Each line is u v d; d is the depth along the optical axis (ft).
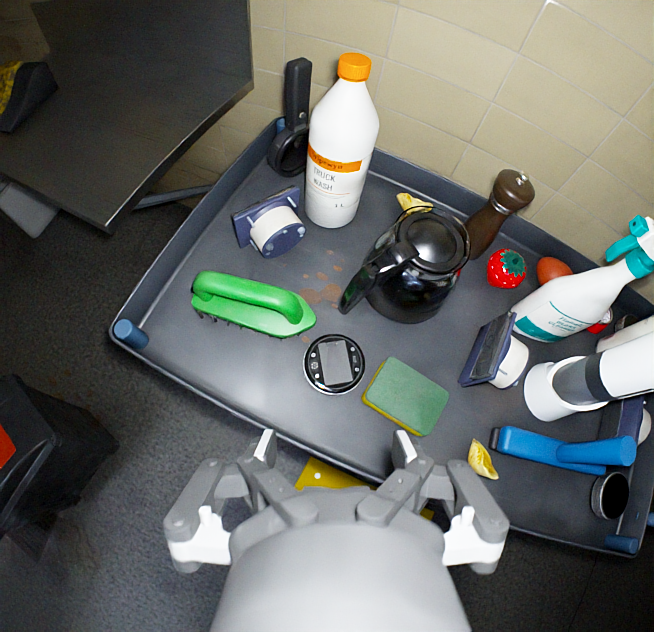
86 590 2.569
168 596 2.727
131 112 1.997
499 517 0.349
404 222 1.224
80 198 1.678
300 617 0.168
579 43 1.098
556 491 1.257
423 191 1.792
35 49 2.500
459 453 1.308
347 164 1.238
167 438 3.437
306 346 1.430
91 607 2.489
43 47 2.449
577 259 1.612
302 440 1.278
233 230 1.613
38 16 1.989
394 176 1.794
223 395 1.318
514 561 3.157
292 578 0.208
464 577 3.076
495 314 1.575
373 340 1.467
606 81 1.173
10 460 1.748
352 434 1.308
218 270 1.524
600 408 1.431
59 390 3.453
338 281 1.559
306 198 1.567
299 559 0.228
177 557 0.338
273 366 1.384
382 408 1.257
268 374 1.369
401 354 1.454
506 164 1.991
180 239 1.425
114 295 4.003
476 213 1.479
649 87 1.046
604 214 1.852
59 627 2.273
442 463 1.288
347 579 0.201
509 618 2.839
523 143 1.788
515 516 1.209
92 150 1.833
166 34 2.003
